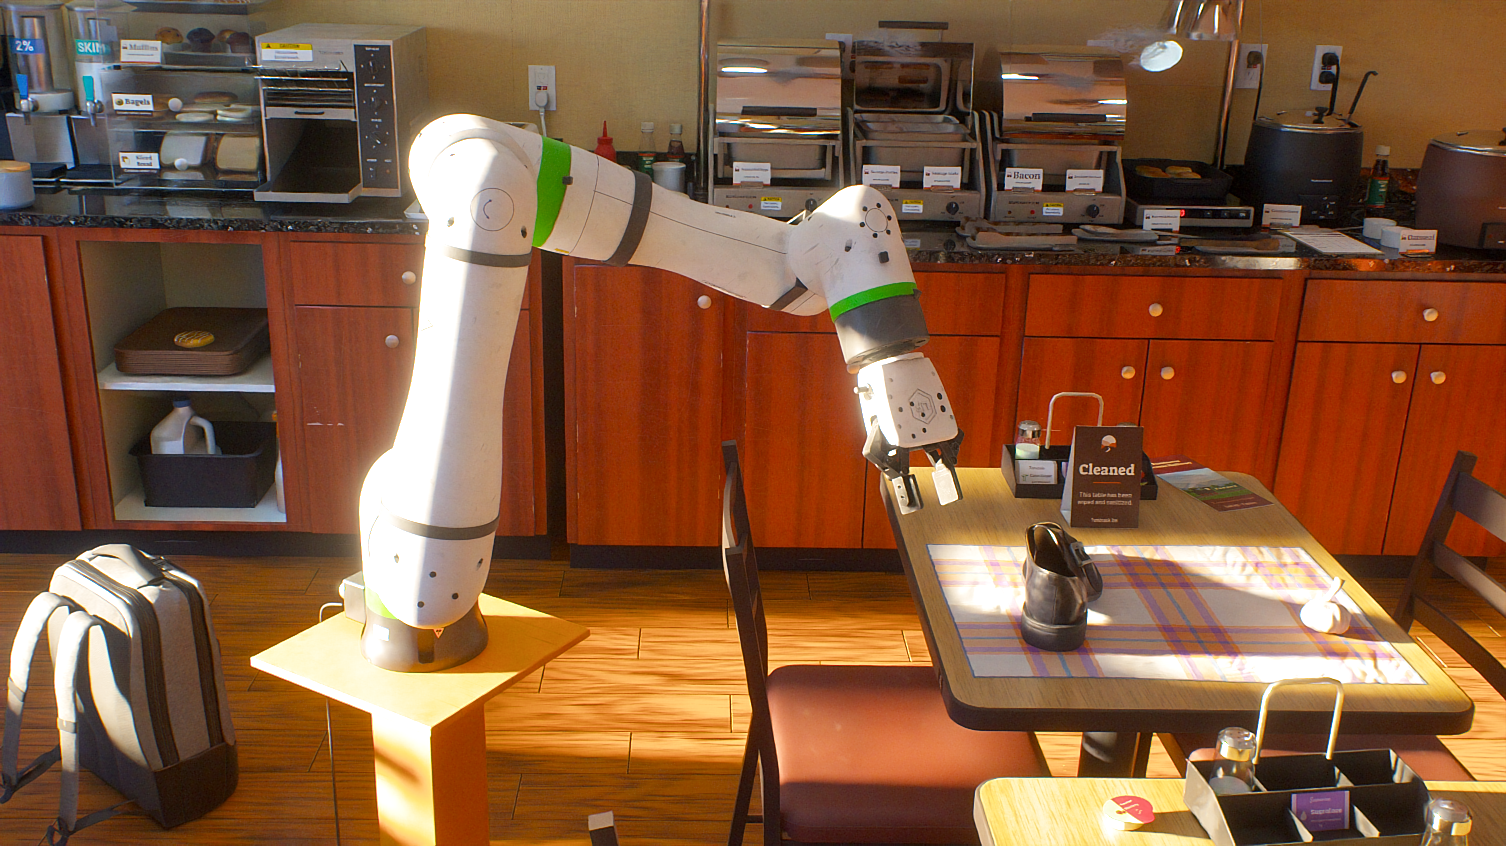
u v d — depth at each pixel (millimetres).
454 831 1877
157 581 2562
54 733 2915
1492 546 3660
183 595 2554
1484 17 3882
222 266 3993
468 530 1538
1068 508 2204
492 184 1434
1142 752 2325
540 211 1633
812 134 3567
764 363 3441
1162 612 1891
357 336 3439
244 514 3668
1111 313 3426
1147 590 1952
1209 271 3419
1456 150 3407
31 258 3354
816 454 3522
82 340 3442
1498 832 1454
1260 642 1821
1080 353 3457
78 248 3377
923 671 2259
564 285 3383
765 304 1789
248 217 3320
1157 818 1459
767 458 3522
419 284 3402
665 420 3481
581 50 3838
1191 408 3512
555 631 1867
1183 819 1459
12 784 2642
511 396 3501
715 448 3509
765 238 1740
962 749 2051
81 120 3749
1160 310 3400
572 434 3506
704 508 3560
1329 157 3656
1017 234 3413
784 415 3486
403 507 1527
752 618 1804
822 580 3672
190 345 3595
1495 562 3891
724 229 1725
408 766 1836
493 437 1538
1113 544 2094
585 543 3582
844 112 3913
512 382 3489
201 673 2609
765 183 3565
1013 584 1958
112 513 3596
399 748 1835
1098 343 3450
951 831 1909
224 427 3858
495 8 3796
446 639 1765
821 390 3468
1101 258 3351
